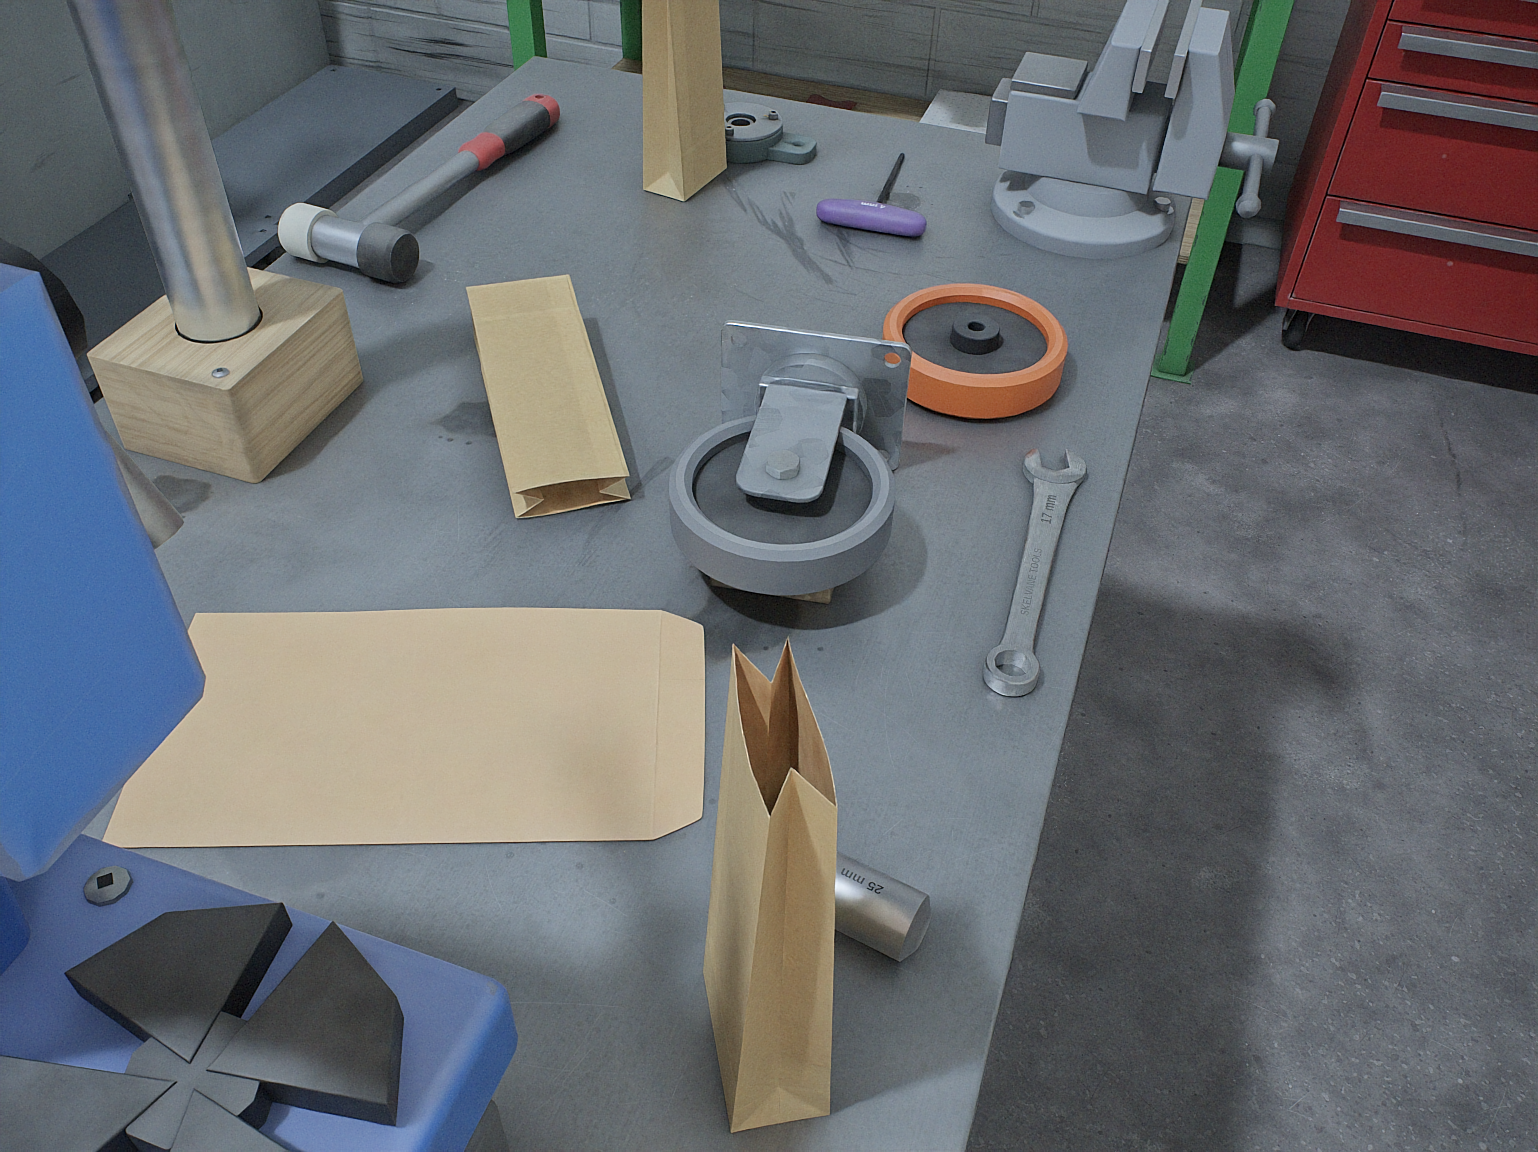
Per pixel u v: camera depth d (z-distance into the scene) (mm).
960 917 579
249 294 775
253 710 653
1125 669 1891
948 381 831
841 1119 511
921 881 592
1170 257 1017
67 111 2573
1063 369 899
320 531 756
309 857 593
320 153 2911
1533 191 2128
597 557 746
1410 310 2324
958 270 993
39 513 227
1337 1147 1388
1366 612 1992
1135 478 2218
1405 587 2036
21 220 2534
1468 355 2527
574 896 582
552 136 1144
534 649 688
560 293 880
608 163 1108
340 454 808
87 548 240
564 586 727
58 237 2628
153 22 653
